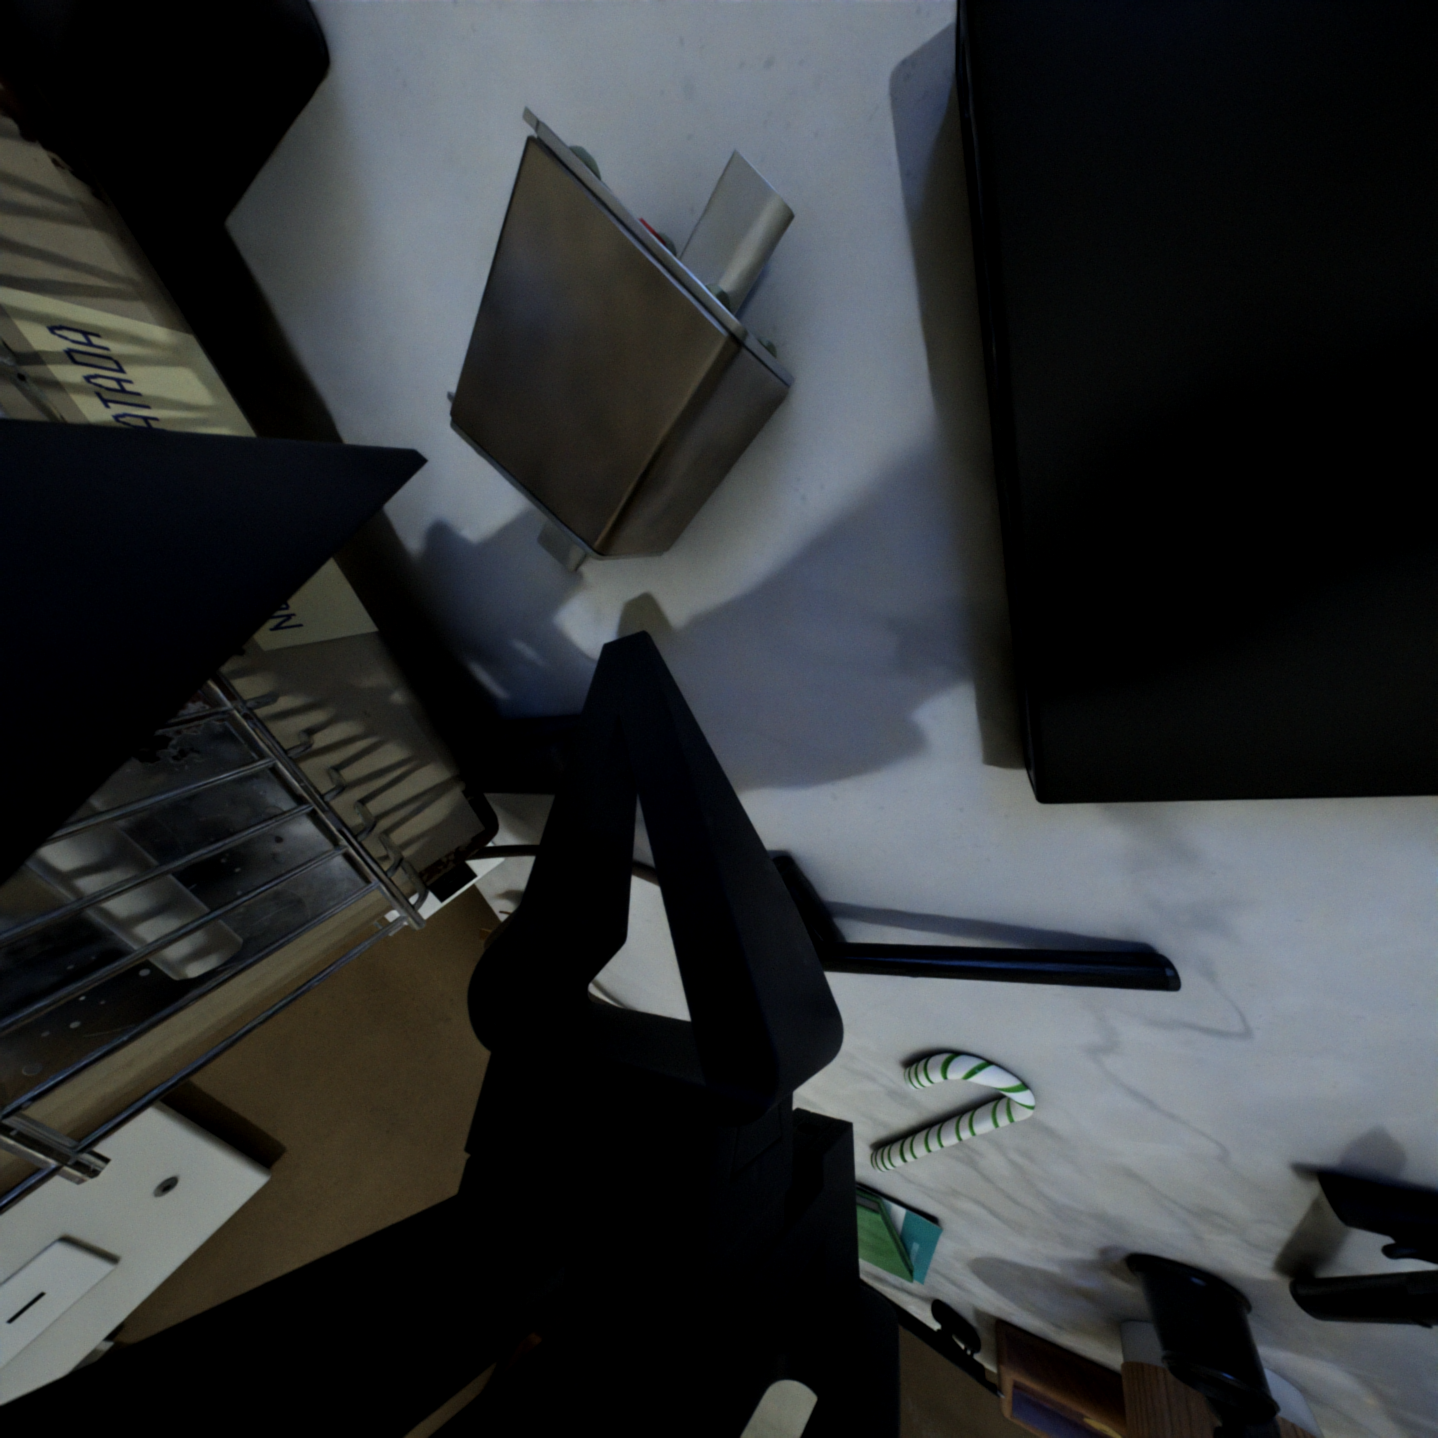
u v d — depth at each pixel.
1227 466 0.062
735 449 0.093
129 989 0.085
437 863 0.137
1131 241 0.056
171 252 0.121
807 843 0.152
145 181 0.103
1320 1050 0.121
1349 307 0.052
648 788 0.065
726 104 0.074
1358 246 0.050
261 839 0.101
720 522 0.109
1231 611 0.069
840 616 0.109
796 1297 0.060
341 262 0.111
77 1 0.076
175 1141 0.173
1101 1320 0.258
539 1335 0.297
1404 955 0.101
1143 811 0.106
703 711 0.140
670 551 0.117
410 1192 0.250
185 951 0.081
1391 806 0.088
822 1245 0.061
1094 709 0.084
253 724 0.082
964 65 0.059
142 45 0.082
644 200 0.084
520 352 0.078
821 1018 0.055
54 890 0.078
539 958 0.064
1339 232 0.050
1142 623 0.074
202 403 0.097
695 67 0.073
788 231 0.079
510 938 0.069
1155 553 0.069
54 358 0.081
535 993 0.069
